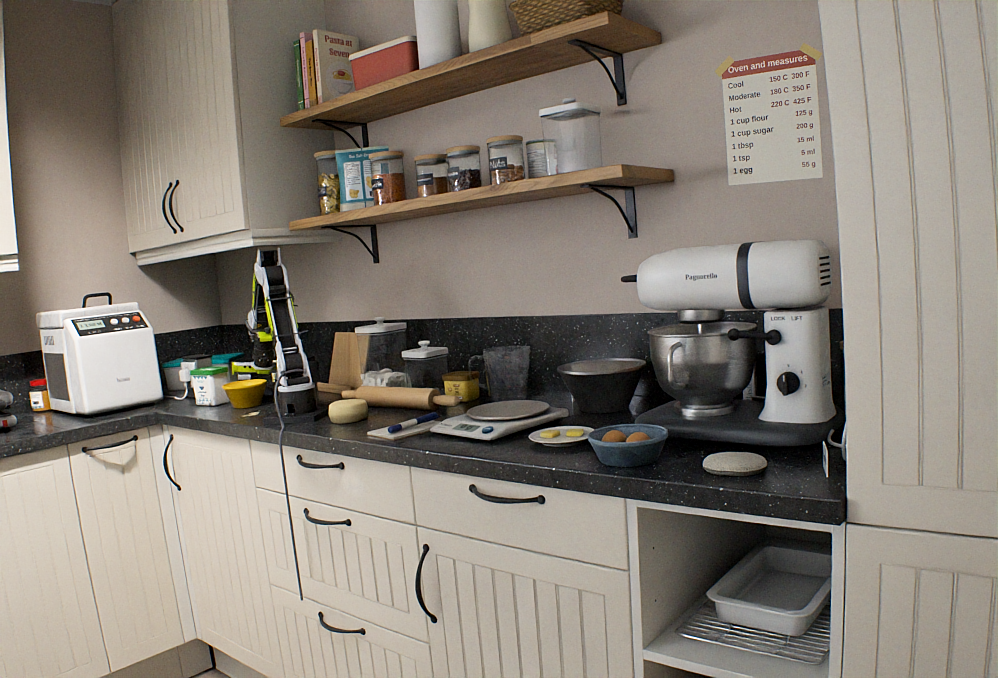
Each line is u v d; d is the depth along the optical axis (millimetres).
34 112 2463
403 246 2323
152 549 2216
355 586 1717
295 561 1781
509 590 1406
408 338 2339
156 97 2484
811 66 1486
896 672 958
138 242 2688
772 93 1548
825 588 1231
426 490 1516
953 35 821
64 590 2000
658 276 1387
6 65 2376
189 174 2392
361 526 1669
